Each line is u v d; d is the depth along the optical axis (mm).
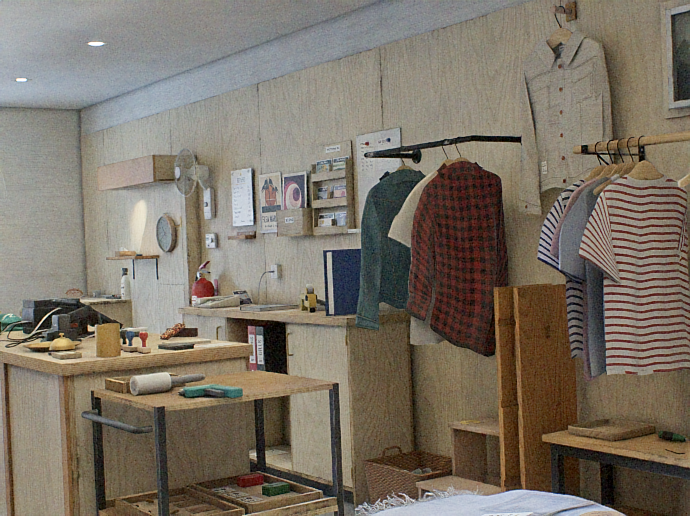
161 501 2618
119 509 2951
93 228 8490
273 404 6042
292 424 5337
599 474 4155
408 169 4616
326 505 2898
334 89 5564
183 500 2998
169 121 7237
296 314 5269
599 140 3975
